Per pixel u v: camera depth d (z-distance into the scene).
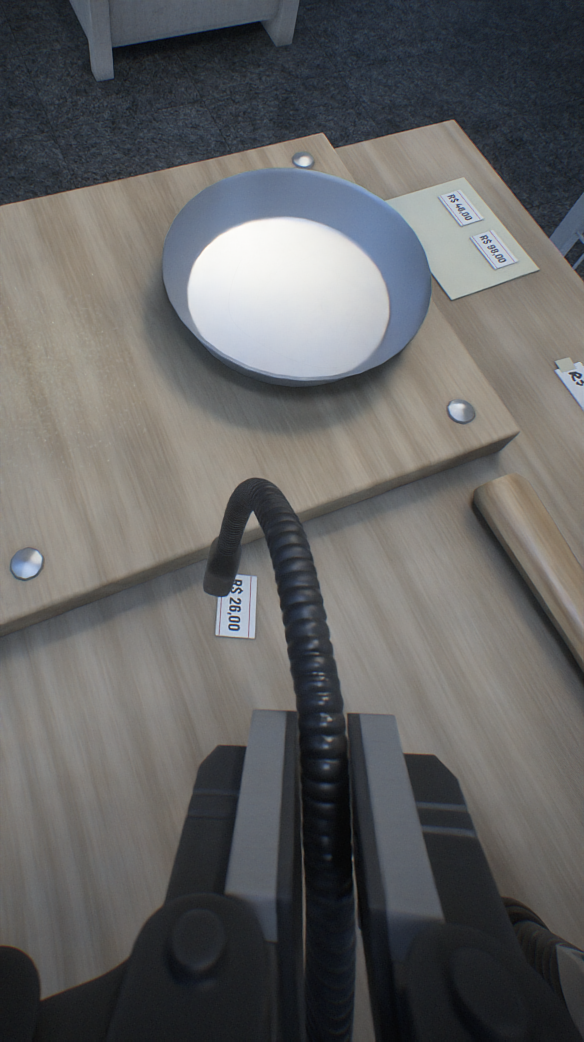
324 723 0.095
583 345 0.490
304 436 0.407
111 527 0.372
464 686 0.373
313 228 0.485
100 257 0.463
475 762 0.355
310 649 0.100
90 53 1.837
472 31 2.095
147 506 0.379
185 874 0.077
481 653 0.382
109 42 1.788
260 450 0.400
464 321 0.494
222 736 0.353
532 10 2.163
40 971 0.308
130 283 0.454
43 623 0.374
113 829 0.331
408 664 0.376
